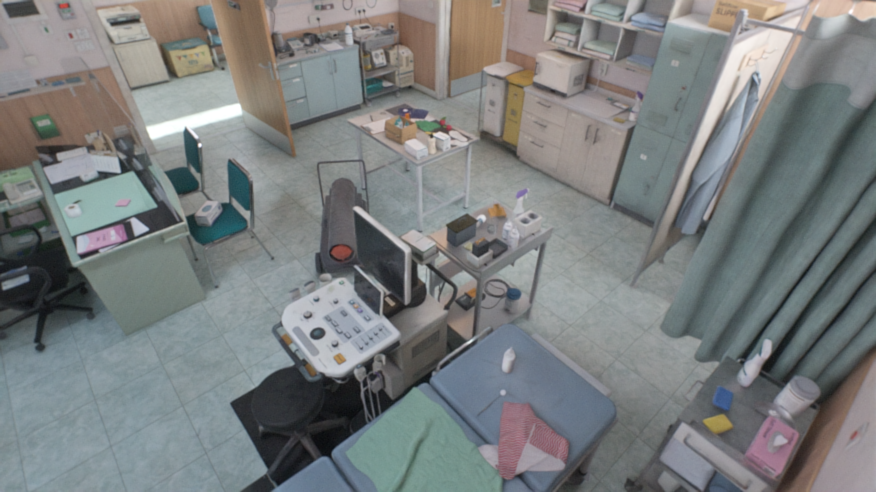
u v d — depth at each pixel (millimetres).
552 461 1947
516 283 3777
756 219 2301
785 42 3208
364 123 4274
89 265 2881
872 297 1936
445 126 4178
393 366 2605
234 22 4742
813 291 2086
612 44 4203
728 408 2032
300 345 2218
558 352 2523
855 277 1940
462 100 6626
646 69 3957
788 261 2242
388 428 2041
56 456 2623
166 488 2504
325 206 3926
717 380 2171
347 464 1921
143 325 3331
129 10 6245
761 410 2054
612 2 4181
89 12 4295
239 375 3056
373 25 6316
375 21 6306
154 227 3042
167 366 3097
